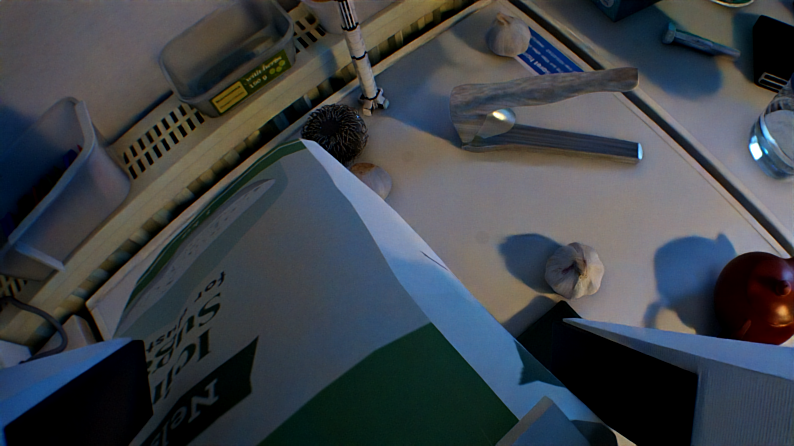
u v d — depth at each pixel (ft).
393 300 0.191
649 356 0.187
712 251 1.576
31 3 0.892
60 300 1.317
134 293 0.446
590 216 1.586
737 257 1.435
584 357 0.225
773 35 1.793
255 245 0.281
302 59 1.506
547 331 1.405
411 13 1.685
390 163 1.602
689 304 1.516
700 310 1.512
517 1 1.879
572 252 1.403
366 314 0.186
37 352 1.311
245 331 0.212
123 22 1.167
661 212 1.606
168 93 1.494
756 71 1.799
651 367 0.178
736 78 1.815
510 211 1.574
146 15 1.213
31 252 1.068
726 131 1.728
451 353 0.174
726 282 1.392
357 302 0.190
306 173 0.367
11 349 1.173
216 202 0.477
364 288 0.197
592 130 1.686
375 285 0.198
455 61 1.746
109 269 1.467
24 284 1.214
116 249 1.428
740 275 1.366
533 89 1.354
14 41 0.918
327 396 0.168
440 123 1.659
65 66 1.103
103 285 1.399
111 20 1.129
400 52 1.732
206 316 0.242
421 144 1.630
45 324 1.351
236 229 0.327
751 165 1.691
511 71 1.745
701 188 1.645
